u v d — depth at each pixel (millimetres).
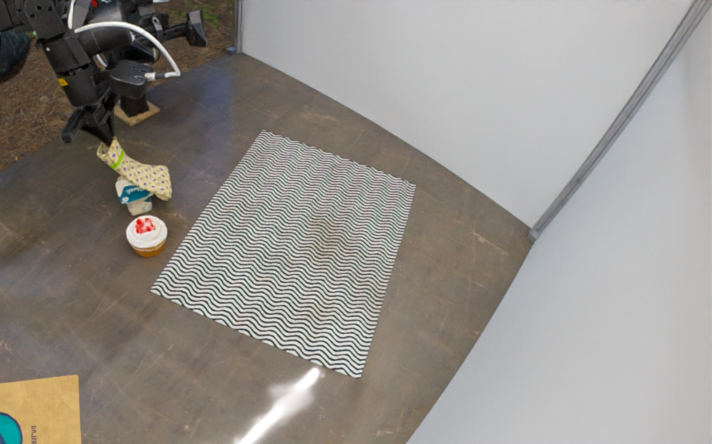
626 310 204
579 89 545
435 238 751
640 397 139
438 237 752
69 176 824
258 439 557
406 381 601
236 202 785
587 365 213
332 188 811
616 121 510
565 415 199
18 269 700
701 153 199
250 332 643
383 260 719
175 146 872
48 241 734
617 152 473
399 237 748
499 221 781
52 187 807
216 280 692
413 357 622
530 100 627
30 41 2695
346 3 783
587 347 229
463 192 822
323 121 931
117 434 556
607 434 147
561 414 204
